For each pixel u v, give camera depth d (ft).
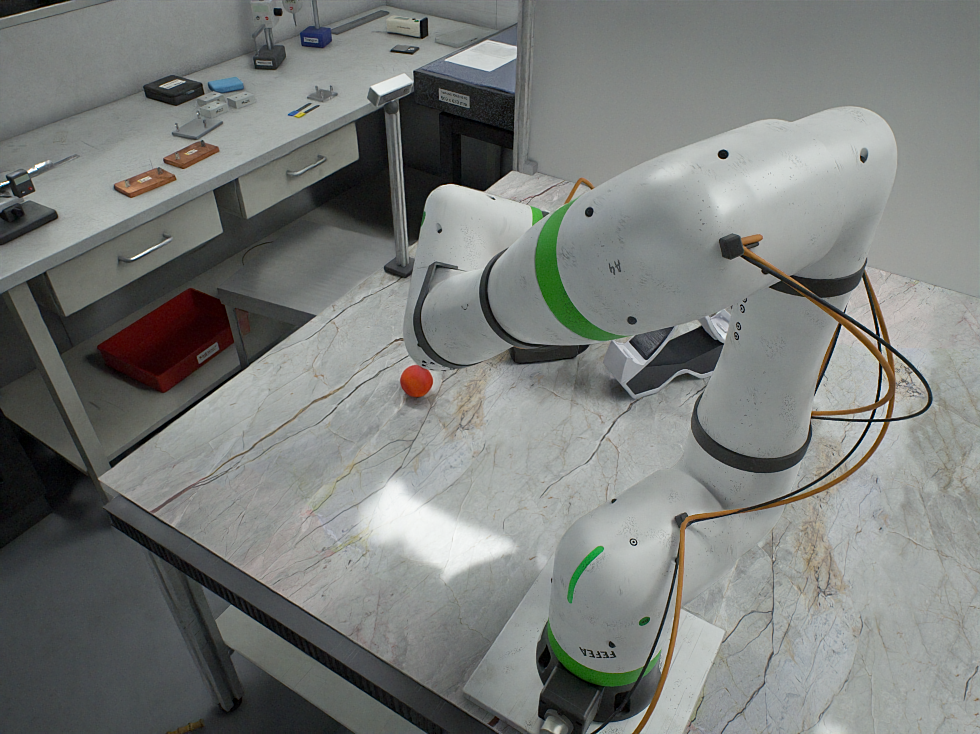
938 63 4.583
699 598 3.379
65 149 6.321
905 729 2.950
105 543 6.480
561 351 4.551
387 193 10.157
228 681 5.254
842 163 1.900
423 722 3.022
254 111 6.986
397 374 4.503
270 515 3.695
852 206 1.943
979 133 4.669
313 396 4.347
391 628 3.246
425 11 9.430
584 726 2.719
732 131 1.888
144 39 7.172
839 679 3.101
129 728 5.301
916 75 4.677
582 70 5.821
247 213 6.499
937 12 4.448
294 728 5.318
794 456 2.581
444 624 3.264
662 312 1.773
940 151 4.835
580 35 5.676
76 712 5.381
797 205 1.763
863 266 2.193
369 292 5.142
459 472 3.924
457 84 7.193
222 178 6.058
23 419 6.815
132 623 5.913
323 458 3.984
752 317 2.325
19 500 6.266
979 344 4.804
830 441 4.133
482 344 2.643
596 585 2.471
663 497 2.681
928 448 4.103
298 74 7.725
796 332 2.272
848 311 5.055
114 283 5.659
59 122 6.735
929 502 3.817
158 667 5.644
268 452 4.011
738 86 5.274
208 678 5.156
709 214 1.638
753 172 1.727
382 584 3.410
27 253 5.099
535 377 4.501
